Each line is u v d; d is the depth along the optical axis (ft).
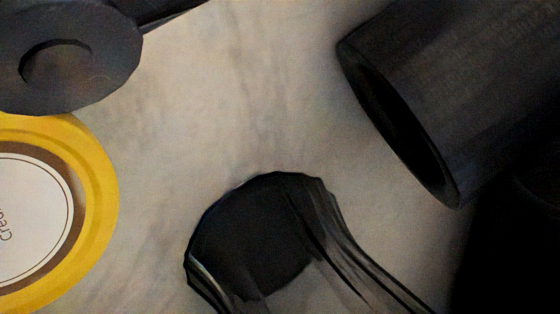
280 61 1.052
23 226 0.807
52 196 0.803
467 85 0.920
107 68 0.274
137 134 1.016
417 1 0.976
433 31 0.938
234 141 1.086
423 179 1.086
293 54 1.055
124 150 1.020
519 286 1.248
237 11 0.988
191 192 1.099
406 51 0.935
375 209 1.269
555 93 0.944
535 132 0.961
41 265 0.839
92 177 0.810
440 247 1.386
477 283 1.336
